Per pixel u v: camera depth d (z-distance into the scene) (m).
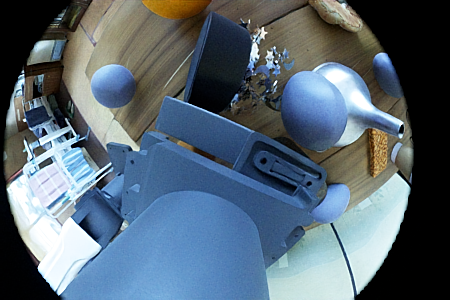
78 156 1.188
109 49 0.128
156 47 0.123
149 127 0.182
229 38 0.053
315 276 0.427
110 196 0.186
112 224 0.148
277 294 0.485
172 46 0.121
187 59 0.127
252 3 0.079
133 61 0.136
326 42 0.077
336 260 0.404
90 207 0.131
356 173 0.137
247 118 0.147
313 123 0.067
